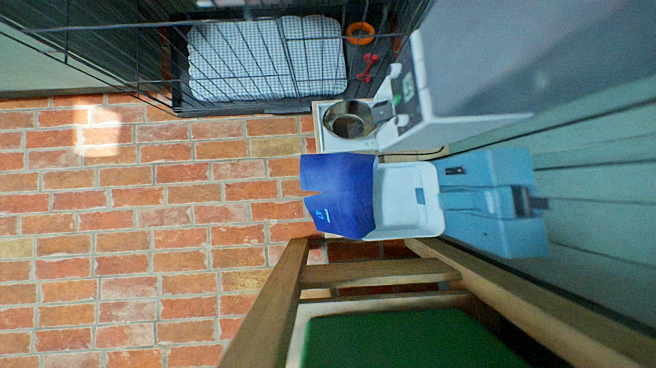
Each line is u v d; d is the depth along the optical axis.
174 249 0.547
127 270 0.539
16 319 0.525
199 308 0.530
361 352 0.227
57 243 0.545
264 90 0.528
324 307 0.299
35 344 0.520
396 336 0.247
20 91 0.556
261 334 0.192
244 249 0.546
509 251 0.208
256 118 0.585
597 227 0.210
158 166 0.568
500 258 0.332
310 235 0.550
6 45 0.346
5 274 0.536
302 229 0.552
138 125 0.580
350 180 0.312
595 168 0.207
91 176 0.564
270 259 0.544
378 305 0.300
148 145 0.574
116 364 0.516
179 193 0.560
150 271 0.541
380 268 0.352
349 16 0.593
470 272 0.300
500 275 0.280
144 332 0.524
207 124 0.581
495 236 0.220
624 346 0.157
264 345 0.178
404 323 0.269
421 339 0.240
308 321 0.290
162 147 0.573
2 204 0.555
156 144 0.576
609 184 0.198
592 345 0.165
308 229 0.552
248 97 0.542
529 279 0.287
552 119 0.240
